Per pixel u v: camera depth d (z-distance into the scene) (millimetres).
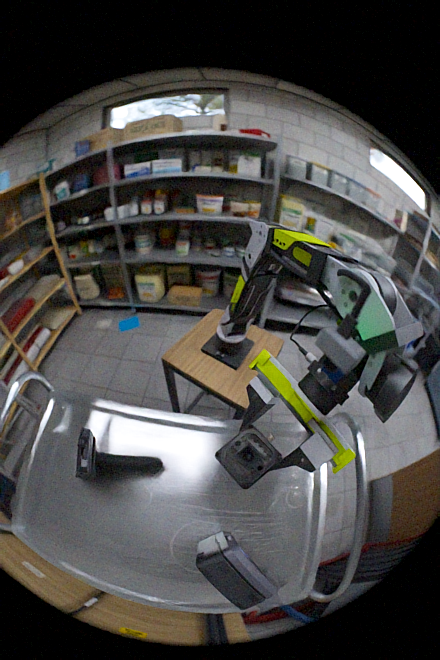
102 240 1493
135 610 213
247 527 301
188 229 1543
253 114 600
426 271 1040
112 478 366
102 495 335
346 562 364
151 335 1766
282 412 1302
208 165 994
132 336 1758
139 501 338
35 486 308
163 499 346
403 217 673
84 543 243
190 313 1965
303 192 1145
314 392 190
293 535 273
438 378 1034
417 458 813
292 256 224
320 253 170
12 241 1056
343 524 700
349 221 1188
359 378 173
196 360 670
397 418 1151
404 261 1036
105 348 1661
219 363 663
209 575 148
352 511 747
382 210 899
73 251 1521
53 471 349
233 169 1000
